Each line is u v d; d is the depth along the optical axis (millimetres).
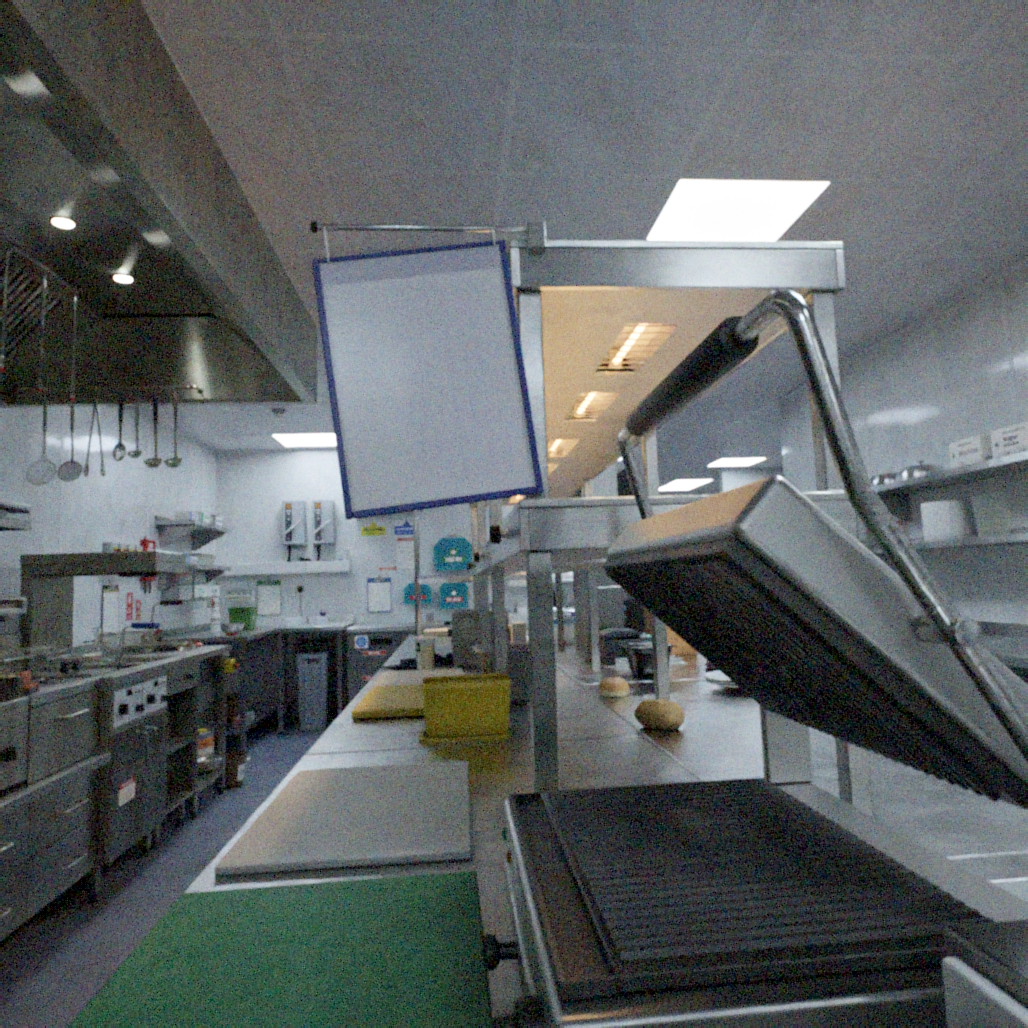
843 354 4693
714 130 2285
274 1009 530
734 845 577
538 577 896
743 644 581
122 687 3122
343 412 867
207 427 6121
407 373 878
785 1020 384
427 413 876
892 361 4321
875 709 469
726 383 5296
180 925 670
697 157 2429
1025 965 329
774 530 426
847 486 403
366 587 7126
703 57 1962
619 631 2785
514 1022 421
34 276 3236
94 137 1548
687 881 510
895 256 3249
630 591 754
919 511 4108
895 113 2232
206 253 2124
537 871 566
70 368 3748
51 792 2635
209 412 5616
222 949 622
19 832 2438
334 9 1755
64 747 2730
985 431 3585
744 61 1983
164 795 3532
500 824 1004
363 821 1000
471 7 1763
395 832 951
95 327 3779
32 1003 2241
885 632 426
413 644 4170
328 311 877
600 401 1599
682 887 500
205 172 2134
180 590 5718
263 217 2719
